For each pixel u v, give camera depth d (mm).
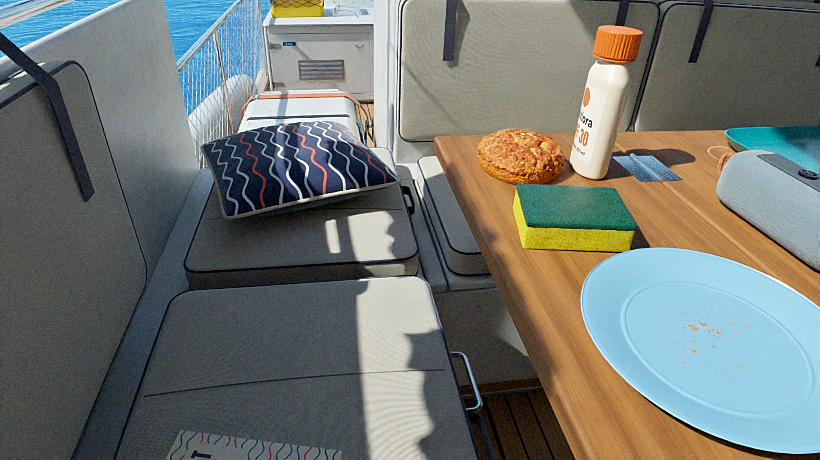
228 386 629
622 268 404
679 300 383
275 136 1043
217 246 898
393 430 586
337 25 2655
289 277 878
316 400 614
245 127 1686
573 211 445
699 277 405
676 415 278
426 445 573
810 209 419
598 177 564
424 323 750
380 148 1294
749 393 306
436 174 1172
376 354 686
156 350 689
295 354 677
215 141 1104
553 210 446
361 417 597
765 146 670
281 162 954
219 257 873
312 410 601
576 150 576
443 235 983
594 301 367
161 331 722
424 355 694
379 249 909
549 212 444
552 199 462
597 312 358
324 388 630
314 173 951
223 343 694
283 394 620
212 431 574
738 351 337
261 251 890
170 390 626
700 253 419
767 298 380
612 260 407
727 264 407
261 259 874
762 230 474
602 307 365
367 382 643
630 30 504
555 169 554
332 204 1023
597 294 374
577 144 572
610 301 375
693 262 413
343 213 997
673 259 416
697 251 419
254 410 599
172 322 734
